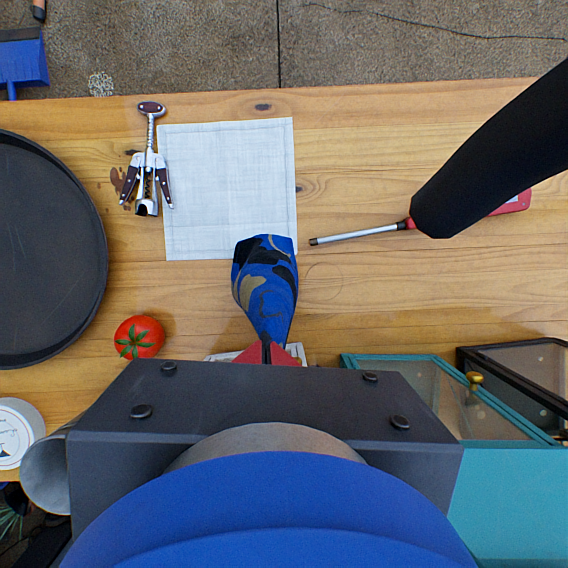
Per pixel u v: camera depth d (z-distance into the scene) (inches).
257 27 45.69
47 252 15.06
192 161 14.66
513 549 6.92
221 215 14.94
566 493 7.58
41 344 15.64
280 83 46.76
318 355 15.87
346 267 15.31
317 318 15.63
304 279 15.39
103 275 14.53
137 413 3.37
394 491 2.11
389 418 3.78
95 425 3.23
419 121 14.45
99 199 14.95
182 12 45.48
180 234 15.09
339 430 3.49
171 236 15.11
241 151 14.60
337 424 3.59
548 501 7.48
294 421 3.57
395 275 15.35
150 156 14.21
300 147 14.62
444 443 3.43
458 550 2.00
